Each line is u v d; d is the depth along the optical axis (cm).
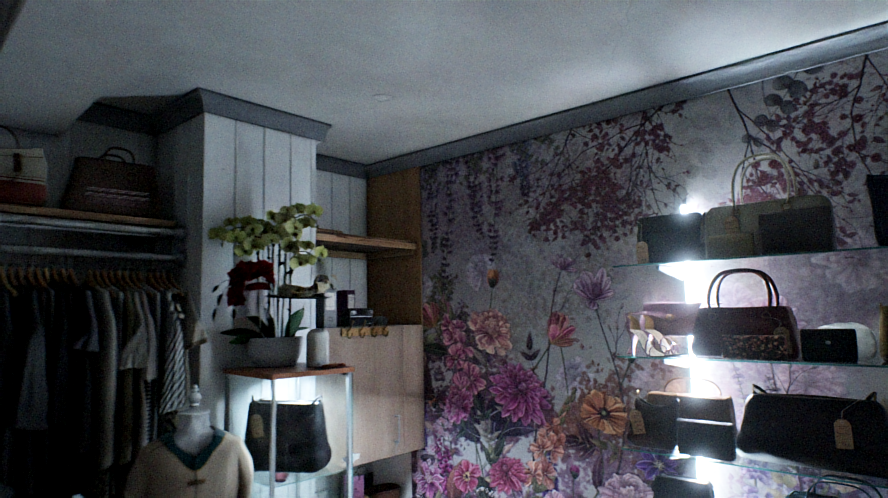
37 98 209.6
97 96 208.6
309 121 286.5
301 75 235.2
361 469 361.3
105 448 204.6
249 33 199.8
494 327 308.8
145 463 195.8
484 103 270.5
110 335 208.8
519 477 293.0
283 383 270.4
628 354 239.5
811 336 190.6
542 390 287.3
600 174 273.7
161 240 273.9
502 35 204.7
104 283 230.1
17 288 200.7
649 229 239.7
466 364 319.9
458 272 327.6
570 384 277.4
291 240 257.4
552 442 281.9
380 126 300.4
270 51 213.5
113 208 243.8
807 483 212.4
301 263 255.0
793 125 222.2
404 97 261.0
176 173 267.6
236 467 206.9
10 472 186.8
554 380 283.2
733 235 207.7
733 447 204.0
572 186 283.1
